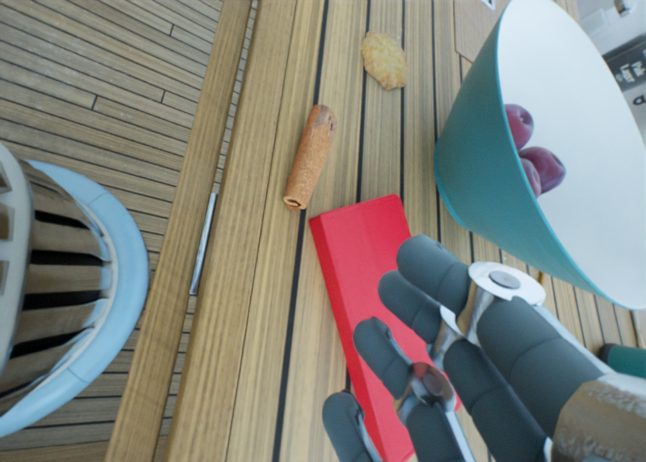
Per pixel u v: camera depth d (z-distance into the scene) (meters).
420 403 0.087
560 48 0.284
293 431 0.176
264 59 0.224
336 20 0.274
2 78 0.746
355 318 0.191
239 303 0.177
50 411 0.502
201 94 0.226
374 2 0.308
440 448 0.077
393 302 0.101
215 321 0.168
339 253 0.196
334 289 0.197
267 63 0.225
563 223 0.296
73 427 0.670
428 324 0.091
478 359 0.076
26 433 0.636
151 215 0.833
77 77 0.821
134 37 0.919
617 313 0.412
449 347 0.084
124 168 0.826
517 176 0.175
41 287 0.301
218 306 0.171
